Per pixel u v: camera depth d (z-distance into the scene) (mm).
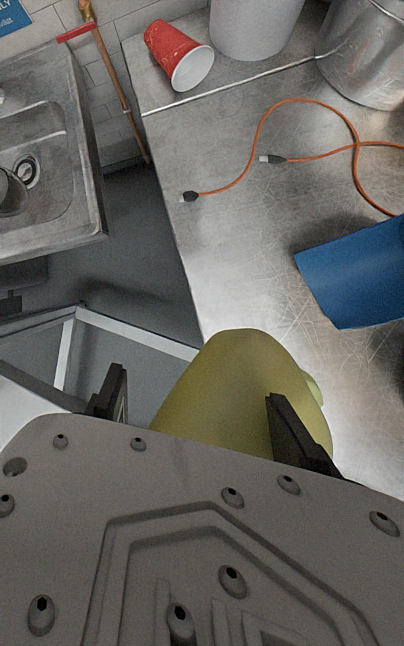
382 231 323
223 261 383
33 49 640
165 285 1146
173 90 504
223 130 448
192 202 424
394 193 349
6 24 575
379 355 303
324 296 333
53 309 949
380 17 300
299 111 421
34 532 51
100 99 862
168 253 1186
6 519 53
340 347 316
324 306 329
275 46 447
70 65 643
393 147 367
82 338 1176
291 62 452
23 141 745
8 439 418
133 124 945
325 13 463
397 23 289
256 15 394
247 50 456
